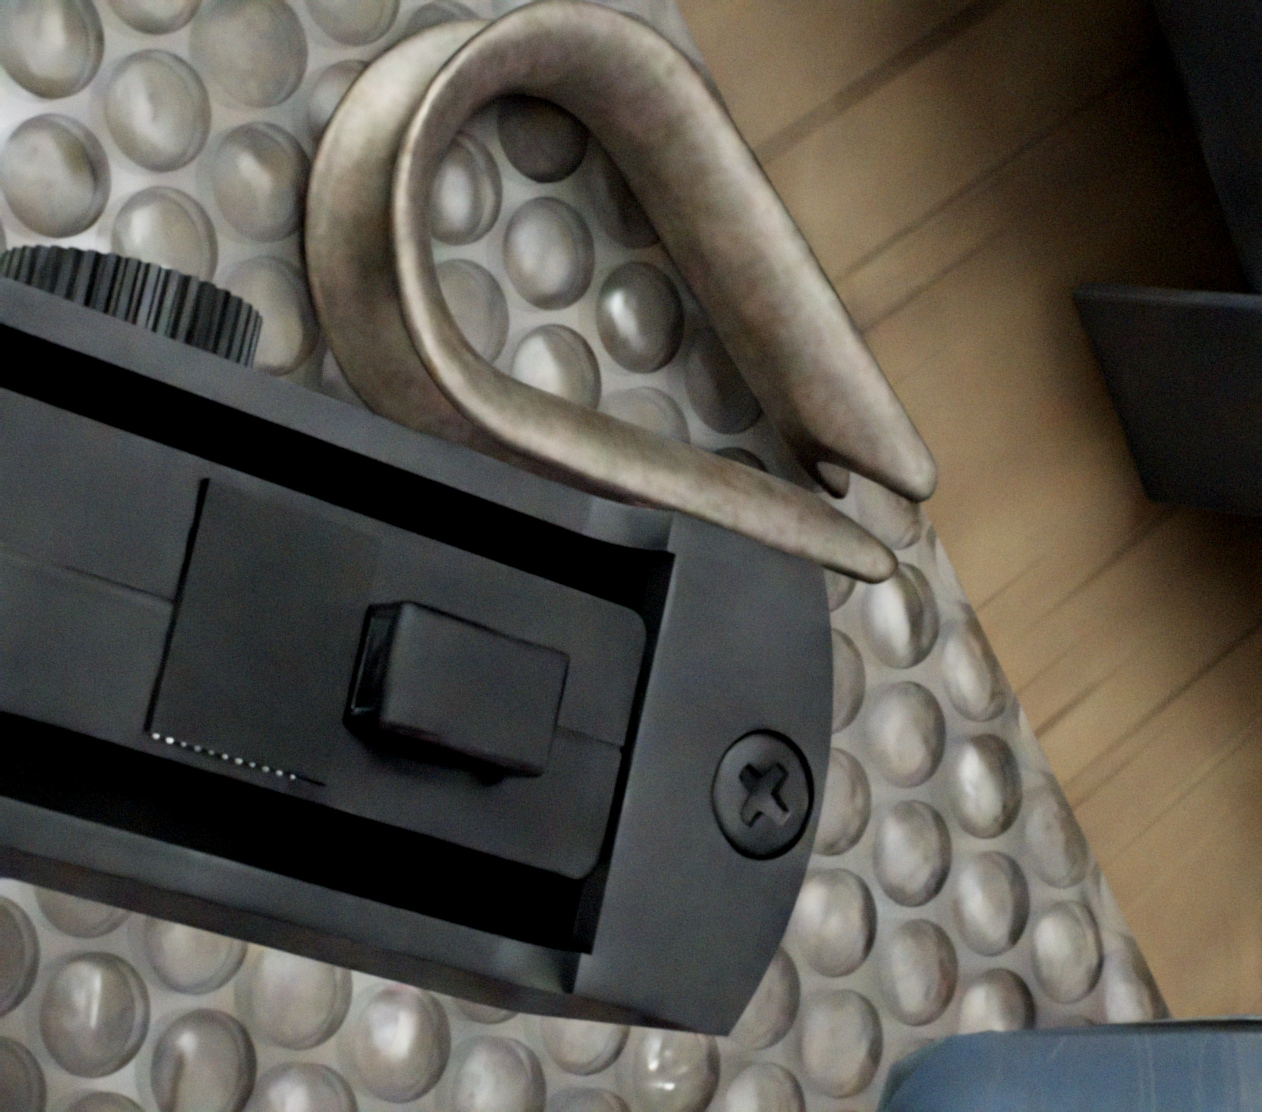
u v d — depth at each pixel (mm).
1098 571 347
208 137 291
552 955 208
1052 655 343
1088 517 347
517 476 209
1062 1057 142
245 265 293
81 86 285
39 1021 280
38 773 208
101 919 283
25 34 282
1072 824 344
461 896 225
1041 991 341
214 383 198
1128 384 340
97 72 286
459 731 198
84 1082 282
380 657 197
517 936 228
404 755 200
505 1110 305
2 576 186
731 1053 319
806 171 328
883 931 330
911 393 334
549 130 311
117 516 190
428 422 296
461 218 305
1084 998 344
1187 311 329
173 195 289
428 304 284
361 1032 297
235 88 293
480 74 288
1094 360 348
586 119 303
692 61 320
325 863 220
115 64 287
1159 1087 140
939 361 336
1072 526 345
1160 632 352
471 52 287
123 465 191
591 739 208
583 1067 310
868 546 310
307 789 197
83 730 189
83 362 195
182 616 192
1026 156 343
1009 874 339
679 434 318
